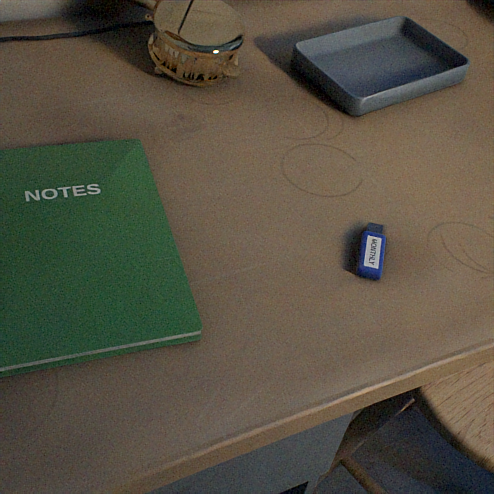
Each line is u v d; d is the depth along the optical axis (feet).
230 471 1.663
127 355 1.511
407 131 2.220
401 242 1.861
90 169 1.858
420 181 2.051
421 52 2.549
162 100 2.181
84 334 1.489
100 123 2.063
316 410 1.478
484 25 2.773
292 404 1.475
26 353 1.441
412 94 2.318
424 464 4.119
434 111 2.316
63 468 1.323
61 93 2.142
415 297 1.729
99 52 2.324
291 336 1.599
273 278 1.716
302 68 2.344
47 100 2.109
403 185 2.029
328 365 1.555
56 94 2.135
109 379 1.465
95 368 1.480
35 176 1.814
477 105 2.370
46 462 1.328
